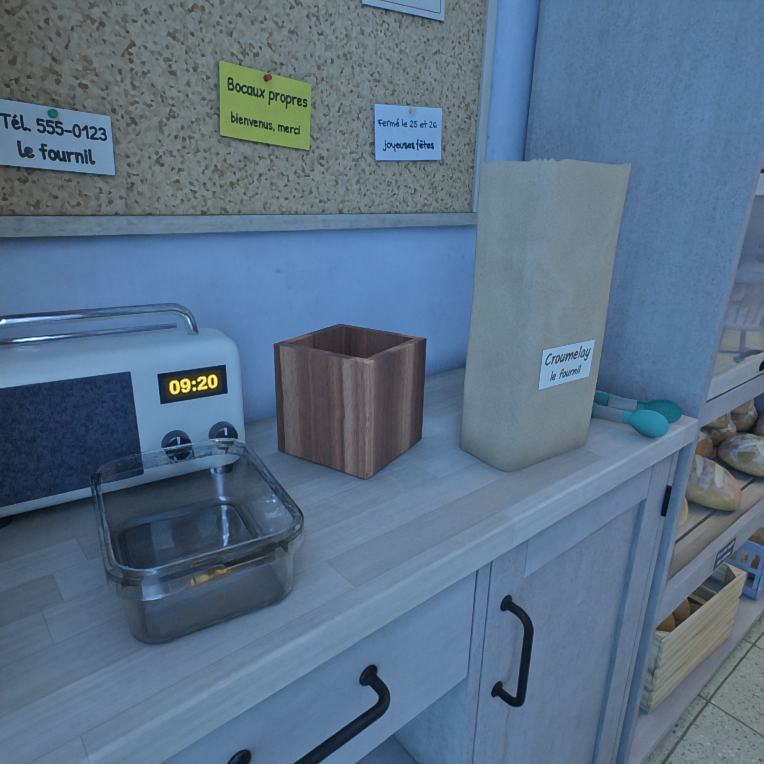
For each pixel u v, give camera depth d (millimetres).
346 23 706
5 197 531
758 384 991
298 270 769
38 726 331
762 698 1434
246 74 639
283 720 427
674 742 1312
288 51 667
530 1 916
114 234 593
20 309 573
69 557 478
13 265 560
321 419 621
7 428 482
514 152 988
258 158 678
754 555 1676
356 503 566
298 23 667
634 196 845
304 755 409
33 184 542
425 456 670
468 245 975
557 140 923
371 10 723
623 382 915
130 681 360
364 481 610
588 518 687
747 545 1597
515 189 560
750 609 1577
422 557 485
